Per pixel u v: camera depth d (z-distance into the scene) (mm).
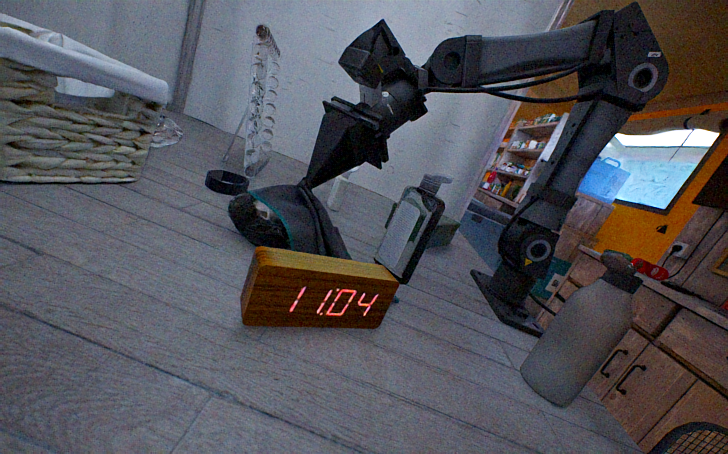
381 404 224
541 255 473
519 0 932
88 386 161
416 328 343
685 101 2075
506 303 509
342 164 431
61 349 173
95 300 212
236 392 189
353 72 369
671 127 2004
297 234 355
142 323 210
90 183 365
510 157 3976
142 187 410
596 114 422
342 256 363
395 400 233
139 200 373
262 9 1010
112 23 782
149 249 290
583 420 303
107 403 157
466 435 228
